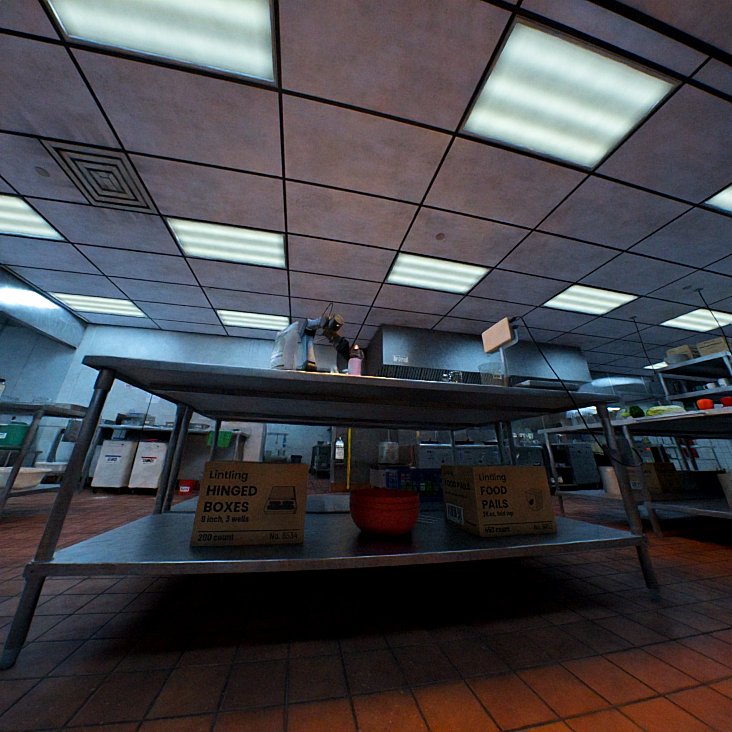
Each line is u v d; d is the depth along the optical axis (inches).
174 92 64.71
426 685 26.69
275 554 36.07
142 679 26.19
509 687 26.41
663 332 182.22
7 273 131.96
